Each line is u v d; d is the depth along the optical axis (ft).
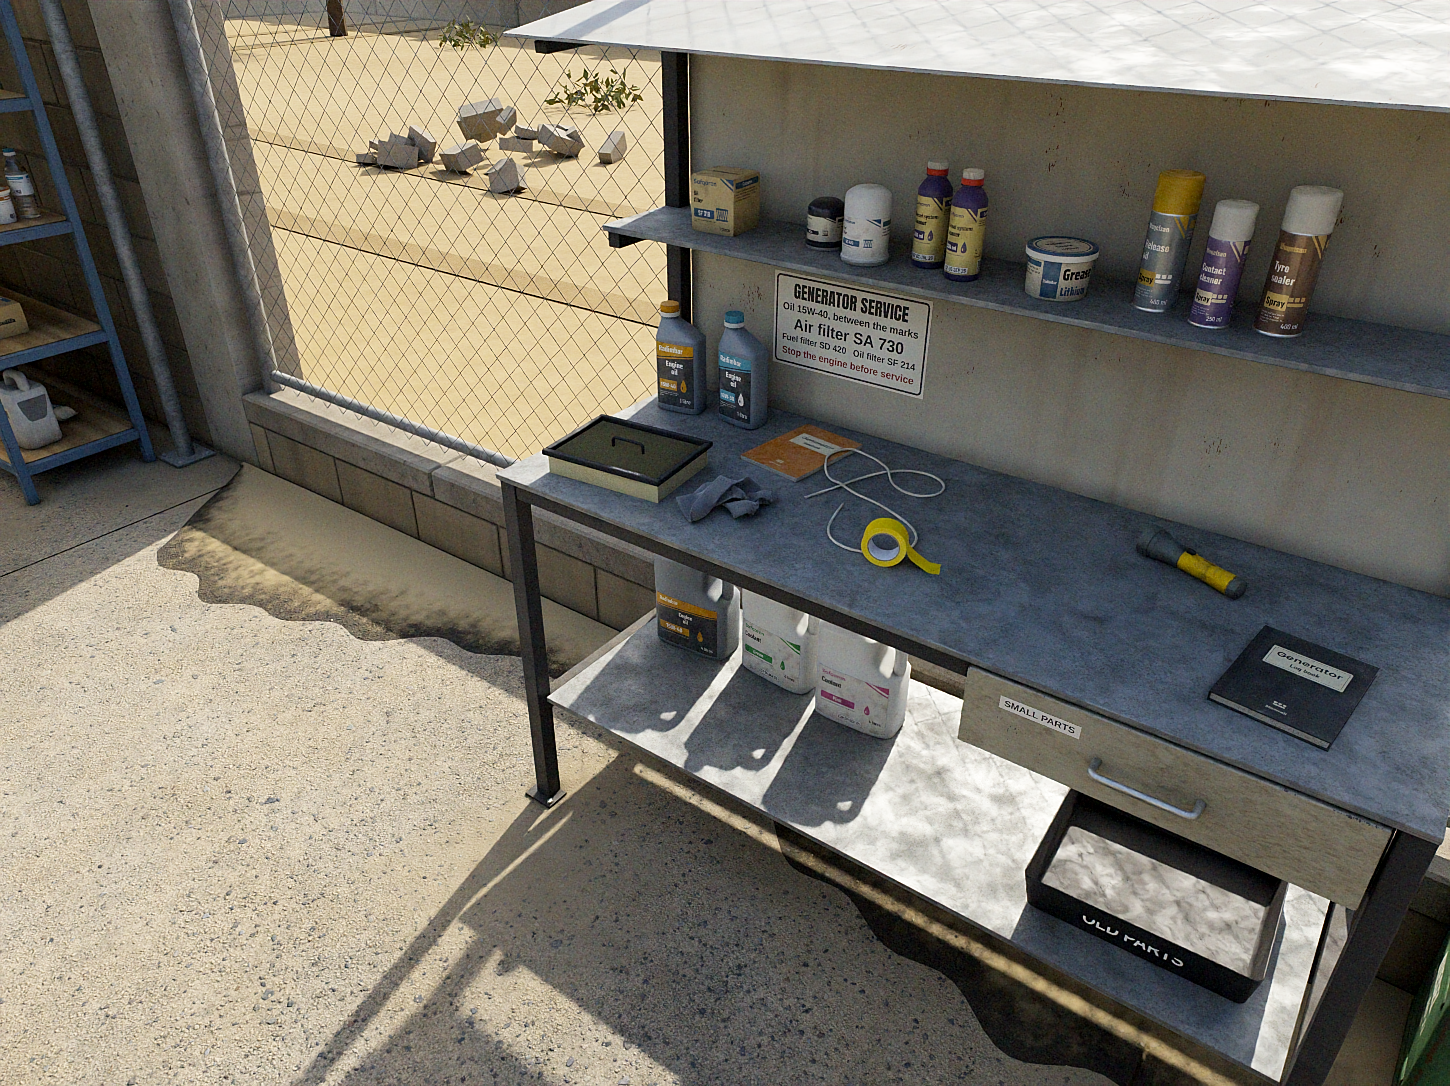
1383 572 5.639
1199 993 5.584
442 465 10.927
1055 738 4.955
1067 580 5.651
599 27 5.753
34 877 7.498
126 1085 6.180
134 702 9.140
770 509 6.321
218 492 12.446
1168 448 6.037
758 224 6.791
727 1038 6.415
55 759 8.531
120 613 10.297
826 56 4.861
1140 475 6.202
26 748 8.644
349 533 11.606
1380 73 3.920
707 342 7.737
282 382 12.287
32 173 13.210
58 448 12.400
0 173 13.722
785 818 6.637
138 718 8.959
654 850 7.692
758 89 6.628
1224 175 5.296
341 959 6.899
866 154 6.378
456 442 10.795
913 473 6.734
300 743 8.685
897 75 6.065
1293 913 6.033
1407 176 4.867
